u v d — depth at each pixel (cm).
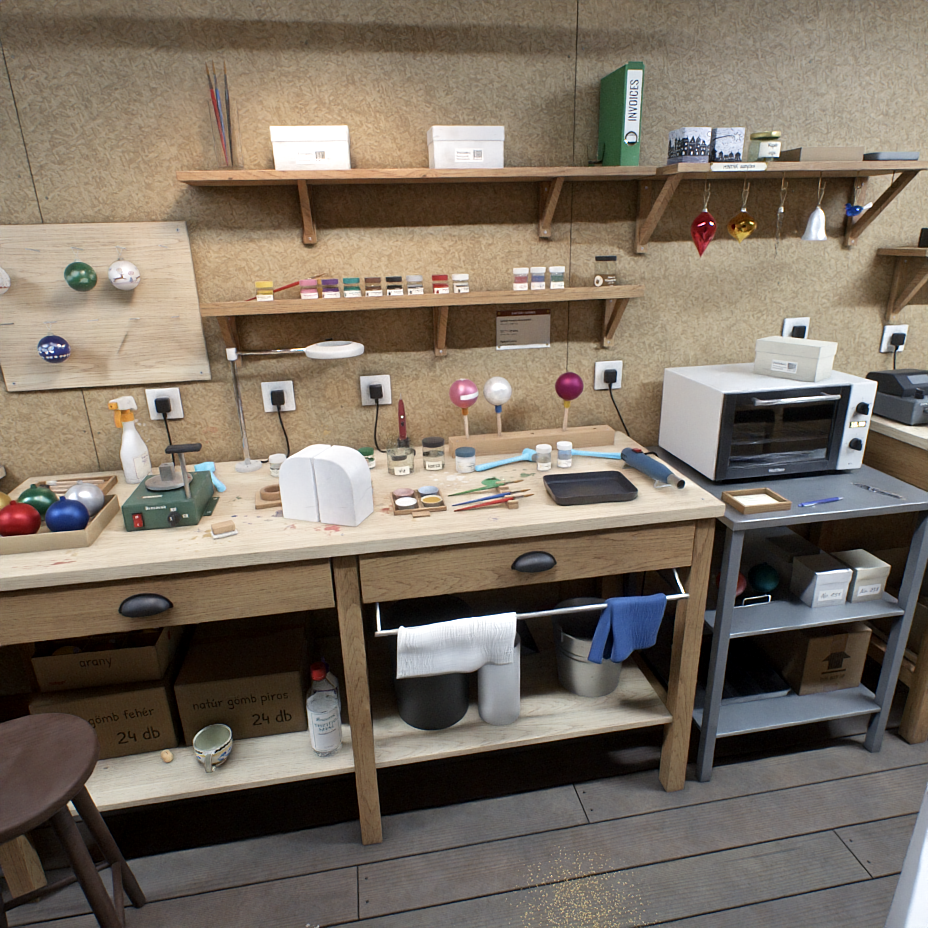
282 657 164.9
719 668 165.5
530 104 165.7
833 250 193.8
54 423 171.2
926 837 70.4
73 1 142.5
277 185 161.7
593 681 172.9
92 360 166.4
